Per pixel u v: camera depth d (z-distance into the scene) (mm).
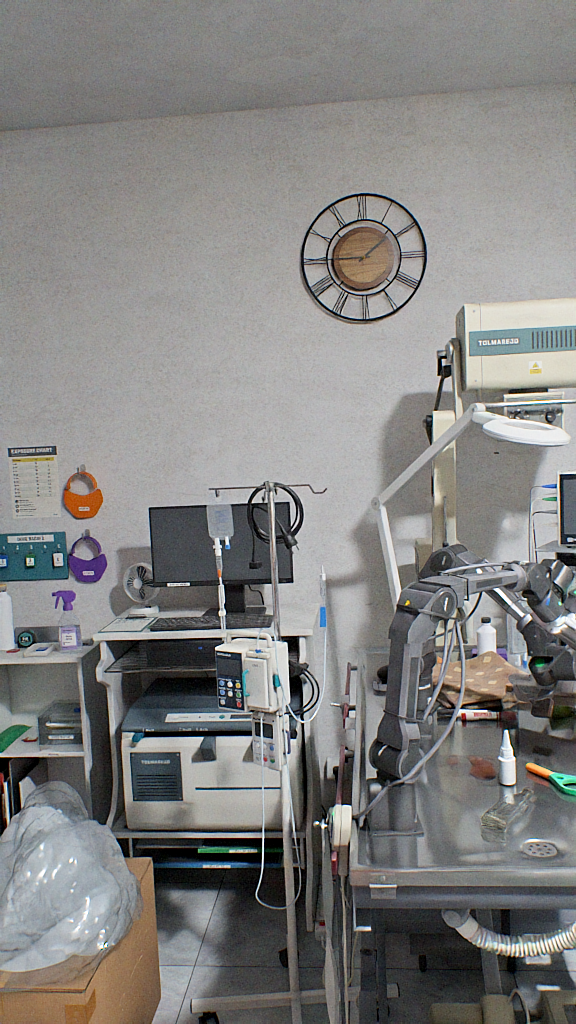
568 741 1839
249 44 2711
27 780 3349
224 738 2872
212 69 2879
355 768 1719
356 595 3385
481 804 1550
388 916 2393
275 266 3293
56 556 3453
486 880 1297
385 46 2770
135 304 3358
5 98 3035
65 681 3517
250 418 3358
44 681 3526
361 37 2700
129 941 2220
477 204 3200
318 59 2842
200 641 2946
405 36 2707
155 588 3287
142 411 3396
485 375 2539
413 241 3235
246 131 3255
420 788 1630
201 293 3330
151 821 2918
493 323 2522
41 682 3527
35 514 3478
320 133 3229
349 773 3458
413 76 3012
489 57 2888
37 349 3413
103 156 3315
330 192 3247
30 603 3518
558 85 3133
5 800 3310
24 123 3273
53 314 3393
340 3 2483
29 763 3458
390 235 3241
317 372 3316
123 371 3388
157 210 3315
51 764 3558
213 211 3295
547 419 2552
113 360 3388
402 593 1505
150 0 2416
